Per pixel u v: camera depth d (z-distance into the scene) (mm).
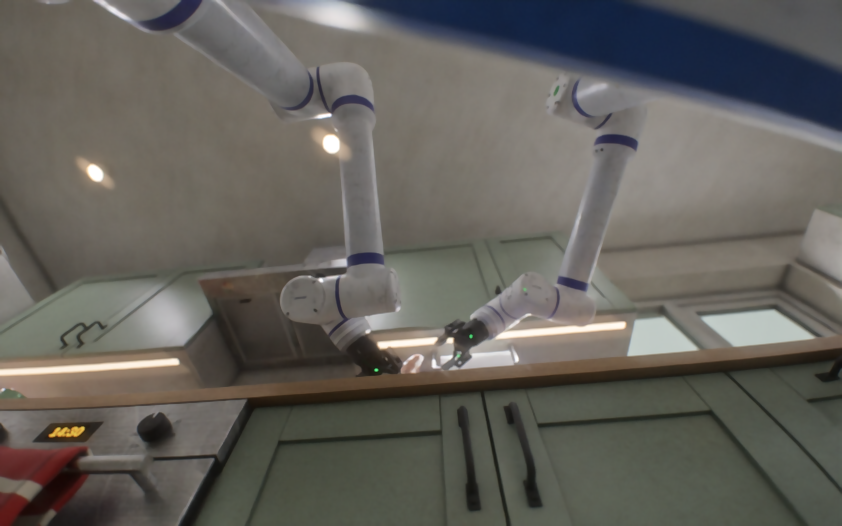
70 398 632
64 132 1873
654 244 2169
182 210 2082
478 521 401
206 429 534
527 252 1601
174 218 2106
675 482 419
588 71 197
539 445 477
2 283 1544
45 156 1933
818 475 392
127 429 548
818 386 502
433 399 568
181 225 2127
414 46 1689
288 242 2176
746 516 375
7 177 1987
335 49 1696
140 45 1686
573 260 957
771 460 419
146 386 1314
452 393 575
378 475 471
